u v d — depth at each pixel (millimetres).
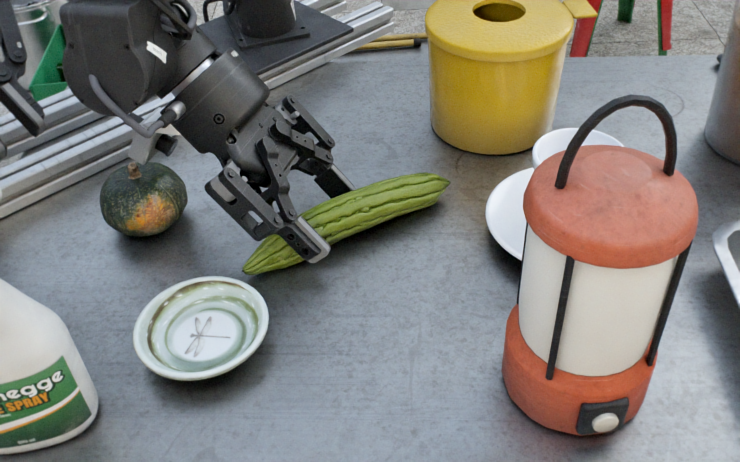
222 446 492
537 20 667
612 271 395
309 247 579
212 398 521
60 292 605
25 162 690
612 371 451
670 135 386
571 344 437
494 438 487
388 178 698
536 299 439
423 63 856
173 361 534
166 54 519
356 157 725
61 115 764
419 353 542
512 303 575
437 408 506
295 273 609
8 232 664
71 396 478
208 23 874
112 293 601
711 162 695
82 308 590
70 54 492
